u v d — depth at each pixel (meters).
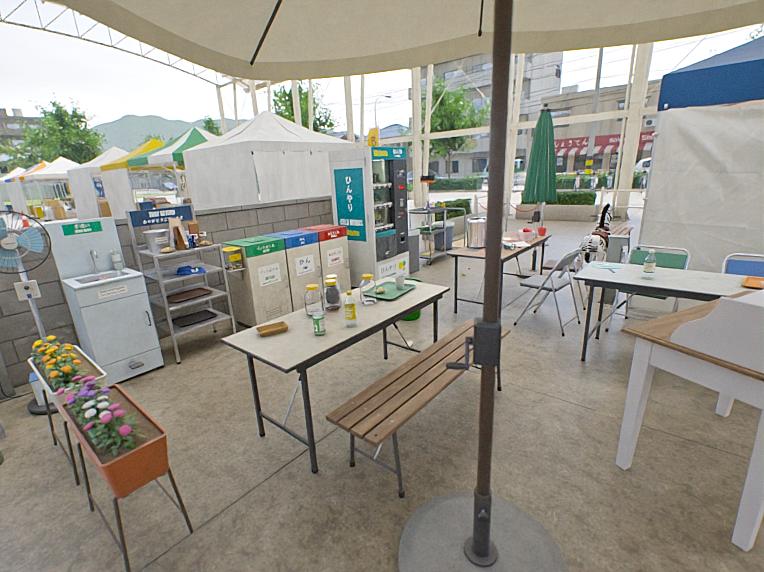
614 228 6.448
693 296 2.496
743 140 3.223
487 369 1.256
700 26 2.045
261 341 2.071
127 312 3.051
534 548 1.517
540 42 2.217
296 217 5.028
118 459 1.409
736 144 3.254
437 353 2.440
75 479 2.057
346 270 4.836
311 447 2.015
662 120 3.553
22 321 3.108
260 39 2.356
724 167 3.325
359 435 1.731
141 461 1.485
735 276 2.727
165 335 3.985
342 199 4.919
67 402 1.733
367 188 4.602
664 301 3.891
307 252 4.309
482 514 1.384
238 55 2.409
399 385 2.101
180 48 1.945
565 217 10.259
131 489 1.482
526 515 1.683
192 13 1.815
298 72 2.548
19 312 3.086
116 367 3.052
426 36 2.271
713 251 3.542
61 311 3.291
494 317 1.200
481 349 1.226
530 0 1.990
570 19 2.096
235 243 3.890
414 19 2.131
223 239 4.306
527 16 2.102
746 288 2.477
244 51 2.399
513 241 4.368
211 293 3.627
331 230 4.536
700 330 1.532
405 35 2.255
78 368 2.161
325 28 2.213
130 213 3.295
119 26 1.597
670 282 2.673
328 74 2.513
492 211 1.107
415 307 2.503
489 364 1.236
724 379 1.524
